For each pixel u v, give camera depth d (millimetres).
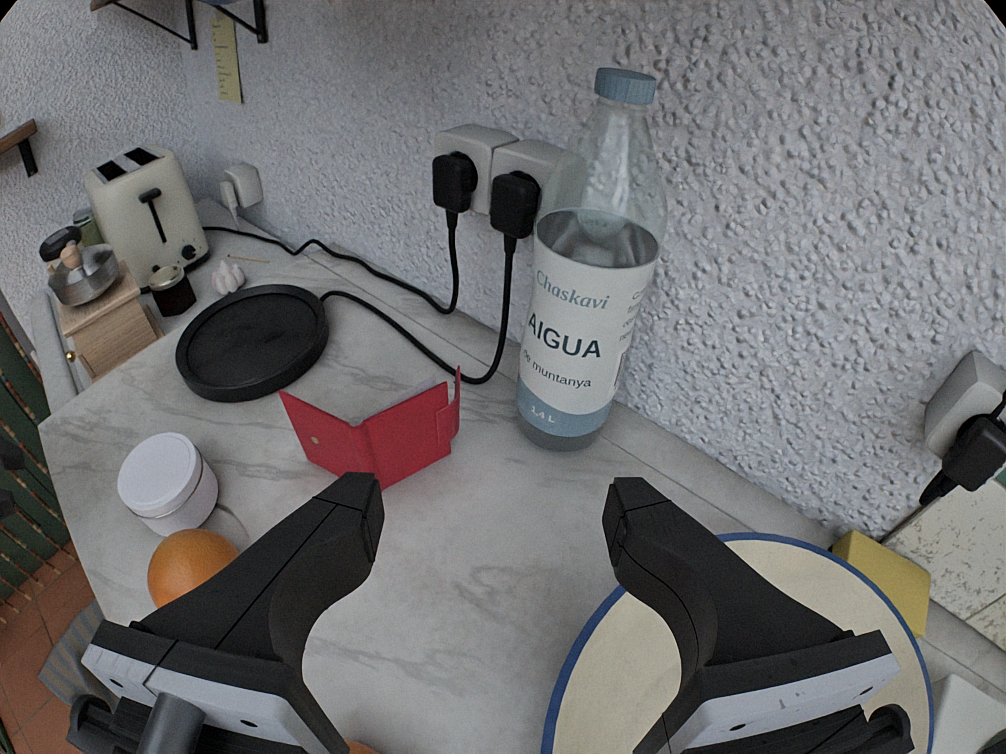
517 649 300
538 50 304
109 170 589
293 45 464
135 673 55
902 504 305
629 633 268
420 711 267
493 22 309
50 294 681
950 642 275
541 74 317
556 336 324
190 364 449
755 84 229
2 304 658
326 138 530
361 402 446
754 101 235
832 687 58
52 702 734
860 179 219
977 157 155
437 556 346
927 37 137
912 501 296
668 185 310
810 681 59
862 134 203
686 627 99
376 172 510
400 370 478
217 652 63
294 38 455
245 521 351
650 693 269
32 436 877
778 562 275
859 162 213
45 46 406
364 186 539
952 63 134
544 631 310
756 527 371
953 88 144
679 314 368
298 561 96
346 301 554
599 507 382
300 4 411
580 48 284
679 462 417
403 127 440
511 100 347
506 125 366
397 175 489
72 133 566
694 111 265
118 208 514
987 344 203
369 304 541
